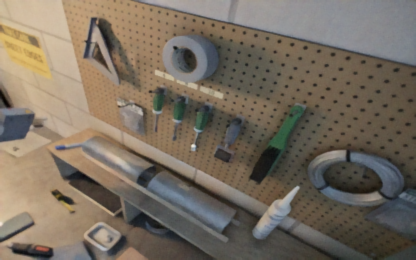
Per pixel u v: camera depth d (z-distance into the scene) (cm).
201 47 52.0
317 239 78.2
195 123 74.8
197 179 95.9
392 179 47.9
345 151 51.9
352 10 40.1
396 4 36.9
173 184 82.1
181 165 96.4
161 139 90.2
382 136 47.4
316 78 47.8
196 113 72.0
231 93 60.9
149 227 100.5
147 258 92.7
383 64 40.6
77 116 122.4
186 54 61.4
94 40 74.1
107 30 71.8
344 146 52.9
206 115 66.8
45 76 114.4
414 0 35.6
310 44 44.8
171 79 69.3
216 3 51.5
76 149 103.4
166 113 79.6
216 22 52.2
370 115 46.4
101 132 118.3
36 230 96.7
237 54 53.9
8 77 142.8
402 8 36.8
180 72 58.8
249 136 66.0
